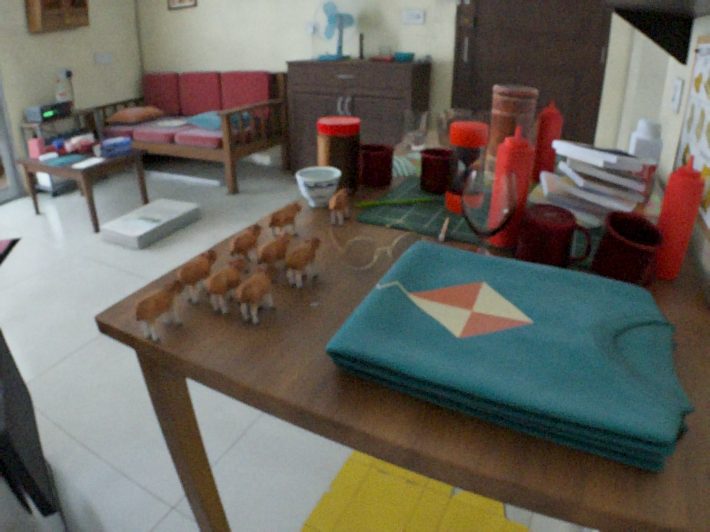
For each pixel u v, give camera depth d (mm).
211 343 504
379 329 462
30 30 3004
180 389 627
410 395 434
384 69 2753
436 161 911
